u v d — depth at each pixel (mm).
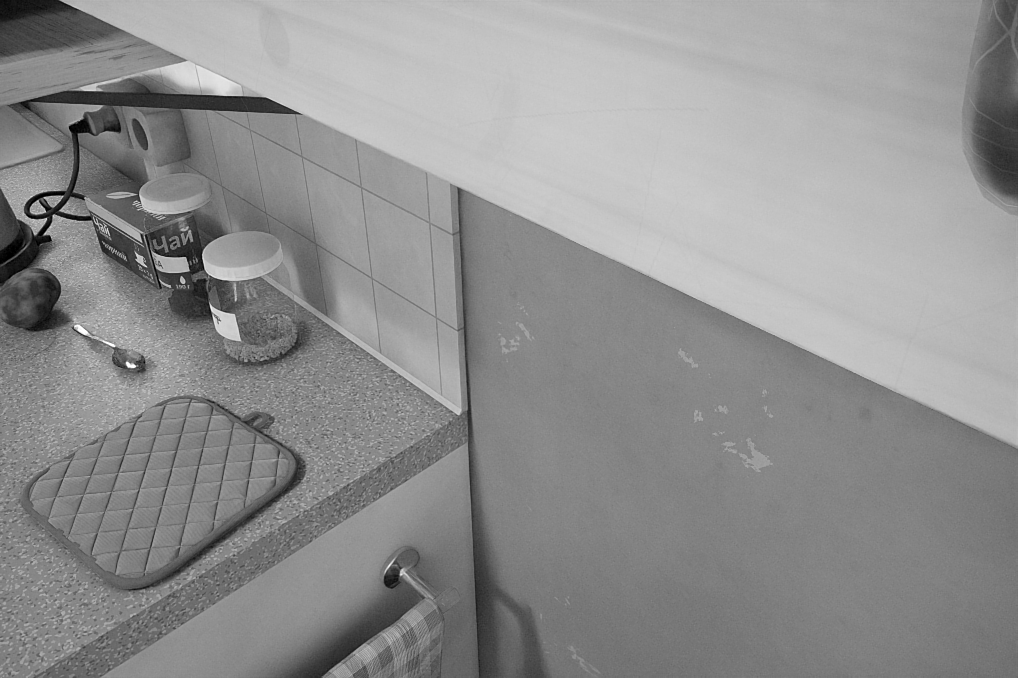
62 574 695
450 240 743
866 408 519
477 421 862
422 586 855
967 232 116
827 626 621
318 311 994
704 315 583
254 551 727
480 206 712
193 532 716
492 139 178
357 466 795
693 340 600
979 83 70
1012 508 477
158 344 952
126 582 677
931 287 123
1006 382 121
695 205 147
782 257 139
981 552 503
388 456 806
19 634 649
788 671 673
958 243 117
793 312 142
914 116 115
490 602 1015
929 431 494
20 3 557
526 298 719
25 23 520
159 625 686
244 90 901
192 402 854
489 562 973
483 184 187
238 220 1052
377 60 196
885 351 133
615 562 787
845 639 613
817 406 545
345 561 821
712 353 592
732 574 674
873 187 123
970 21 105
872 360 135
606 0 143
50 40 492
